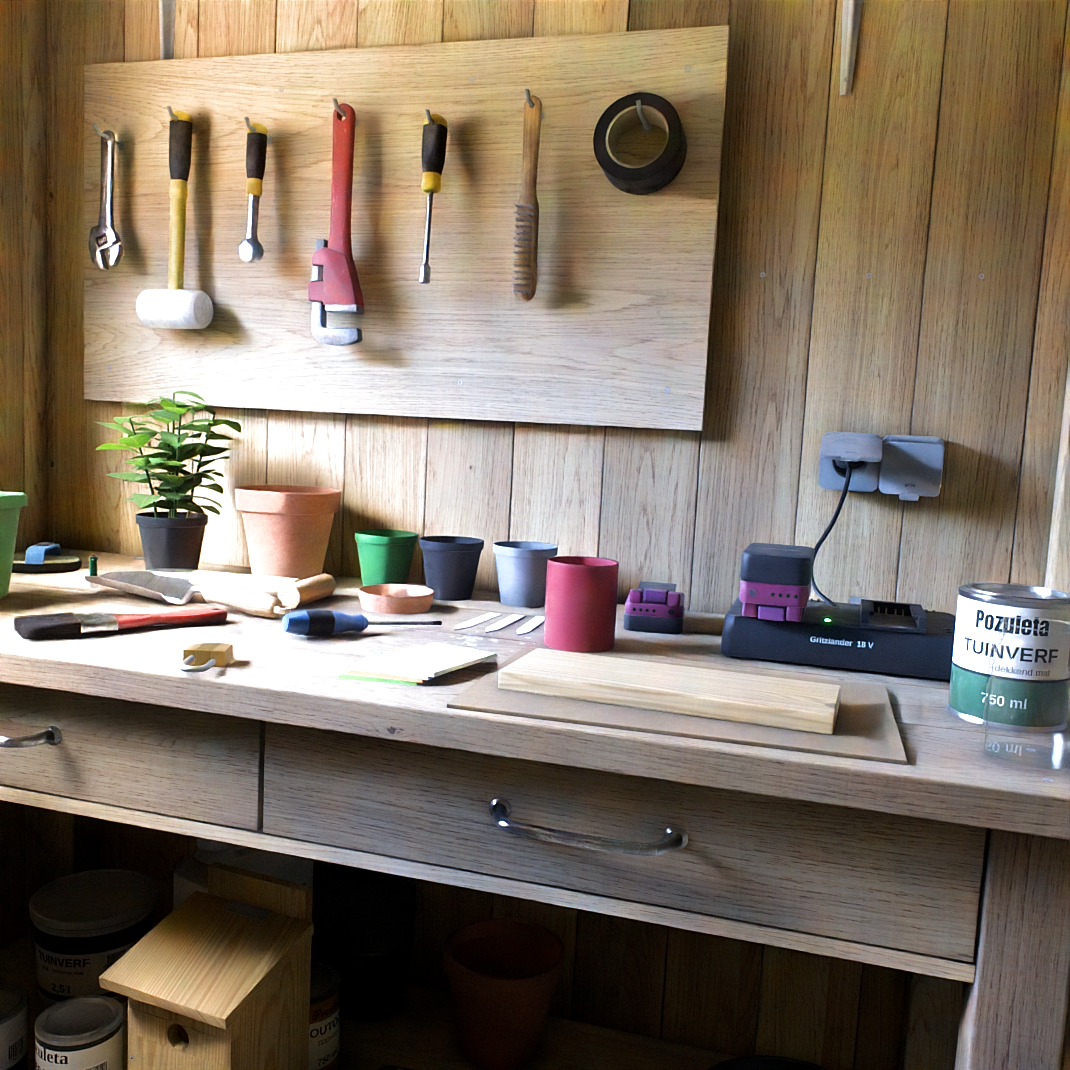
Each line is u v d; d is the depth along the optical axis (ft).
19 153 5.354
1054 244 4.162
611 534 4.808
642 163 4.514
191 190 5.177
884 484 4.260
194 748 3.361
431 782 3.122
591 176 4.584
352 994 4.904
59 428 5.662
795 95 4.397
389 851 3.185
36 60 5.412
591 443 4.797
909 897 2.741
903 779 2.554
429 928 5.277
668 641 4.016
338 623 3.788
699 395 4.534
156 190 5.236
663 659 3.699
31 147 5.427
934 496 4.382
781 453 4.550
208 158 5.133
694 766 2.706
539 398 4.748
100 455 5.600
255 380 5.170
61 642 3.503
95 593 4.419
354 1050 4.721
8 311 5.367
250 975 3.842
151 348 5.330
